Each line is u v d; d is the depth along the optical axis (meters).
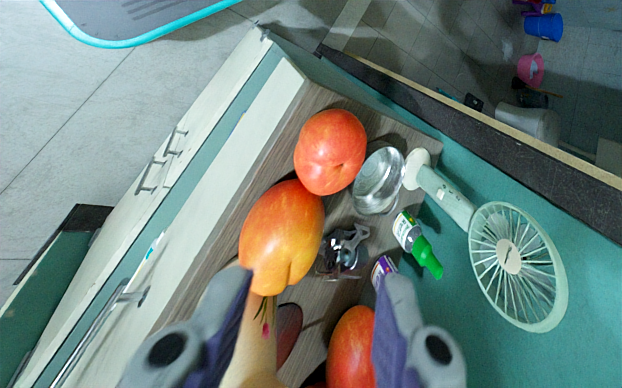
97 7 0.573
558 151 0.434
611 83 2.129
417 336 0.065
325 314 0.300
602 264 0.256
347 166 0.235
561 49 2.573
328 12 1.187
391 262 0.342
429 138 0.414
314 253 0.217
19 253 0.651
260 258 0.195
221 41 0.921
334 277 0.266
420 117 0.513
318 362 0.296
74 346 0.411
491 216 0.280
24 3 0.650
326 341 0.302
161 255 0.297
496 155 0.374
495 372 0.264
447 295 0.327
